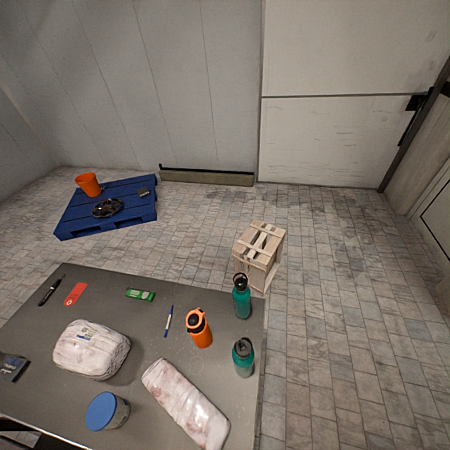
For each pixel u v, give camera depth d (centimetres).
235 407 68.5
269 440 119.1
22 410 71.9
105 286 105.5
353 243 217.4
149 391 66.9
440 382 132.2
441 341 148.3
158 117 292.2
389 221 236.6
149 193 284.3
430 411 123.0
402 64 189.1
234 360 62.2
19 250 244.5
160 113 287.5
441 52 178.6
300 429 121.4
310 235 229.6
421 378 134.3
